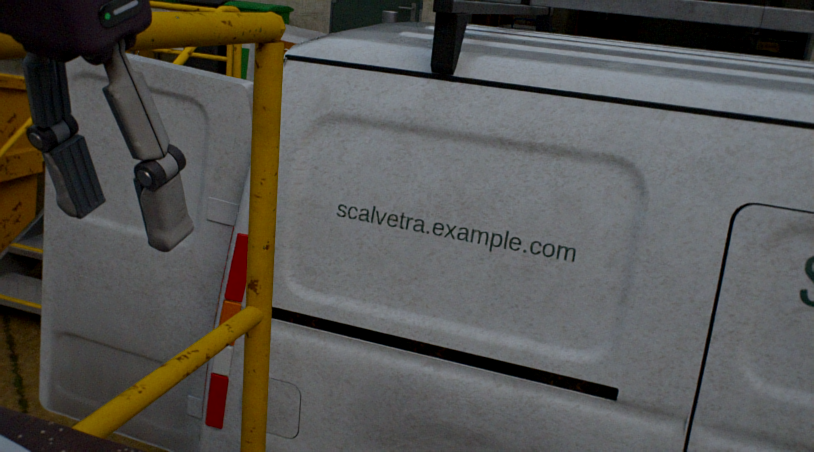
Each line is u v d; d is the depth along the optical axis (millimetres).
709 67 1648
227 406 1792
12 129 3992
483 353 1569
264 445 1452
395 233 1620
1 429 608
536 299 1538
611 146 1493
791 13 2153
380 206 1629
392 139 1626
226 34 1067
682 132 1463
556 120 1529
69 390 2126
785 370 1403
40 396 2152
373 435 1680
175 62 3382
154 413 2071
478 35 1961
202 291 1917
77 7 234
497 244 1557
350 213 1649
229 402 1787
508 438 1576
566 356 1521
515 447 1575
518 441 1570
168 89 1788
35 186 4217
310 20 7455
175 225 301
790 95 1470
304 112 1678
